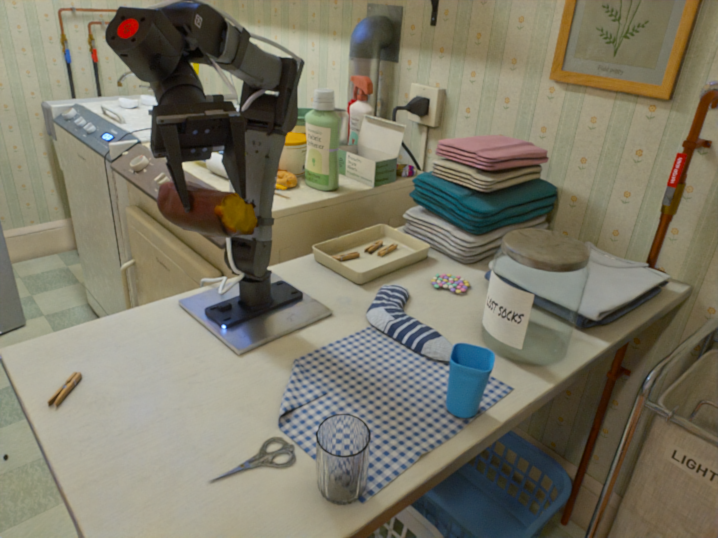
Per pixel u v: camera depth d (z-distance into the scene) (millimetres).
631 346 1443
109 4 2855
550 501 1603
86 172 2066
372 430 804
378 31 1746
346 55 1985
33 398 824
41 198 2993
